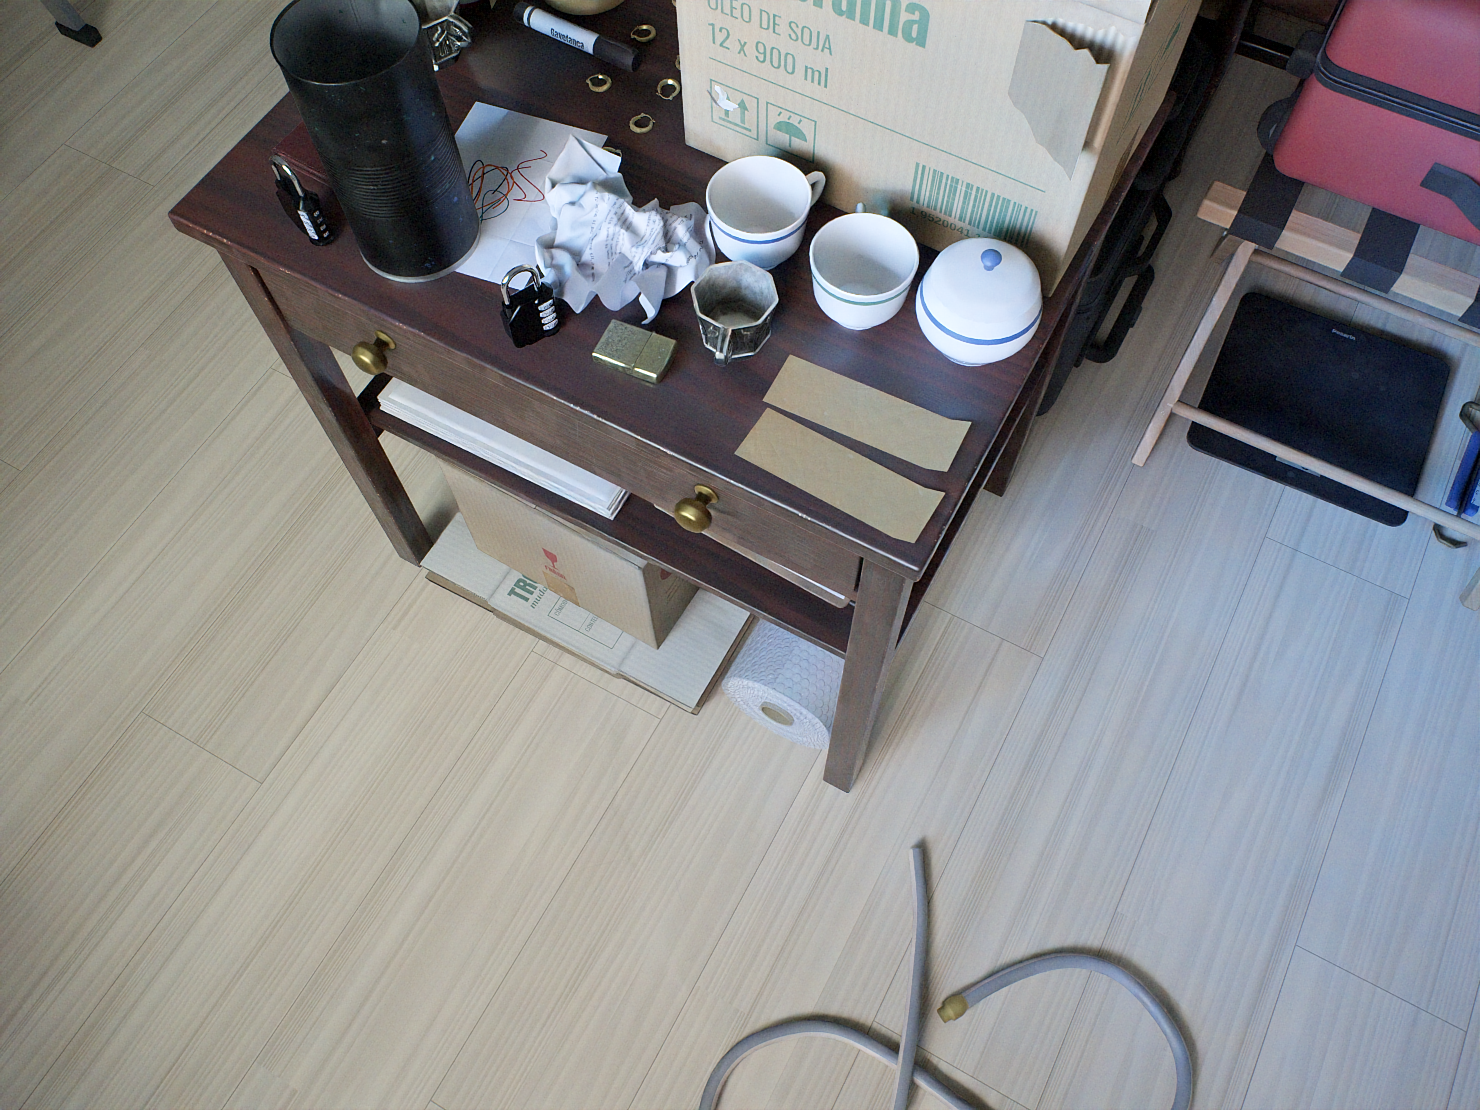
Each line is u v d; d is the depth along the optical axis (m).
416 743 1.469
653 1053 1.308
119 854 1.411
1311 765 1.447
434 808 1.433
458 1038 1.317
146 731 1.479
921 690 1.495
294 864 1.404
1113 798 1.431
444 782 1.447
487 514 1.404
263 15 2.060
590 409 0.900
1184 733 1.467
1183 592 1.552
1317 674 1.500
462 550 1.544
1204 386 1.697
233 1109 1.286
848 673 1.110
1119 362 1.717
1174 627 1.530
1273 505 1.609
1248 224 1.196
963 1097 1.286
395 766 1.456
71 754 1.467
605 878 1.394
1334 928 1.361
